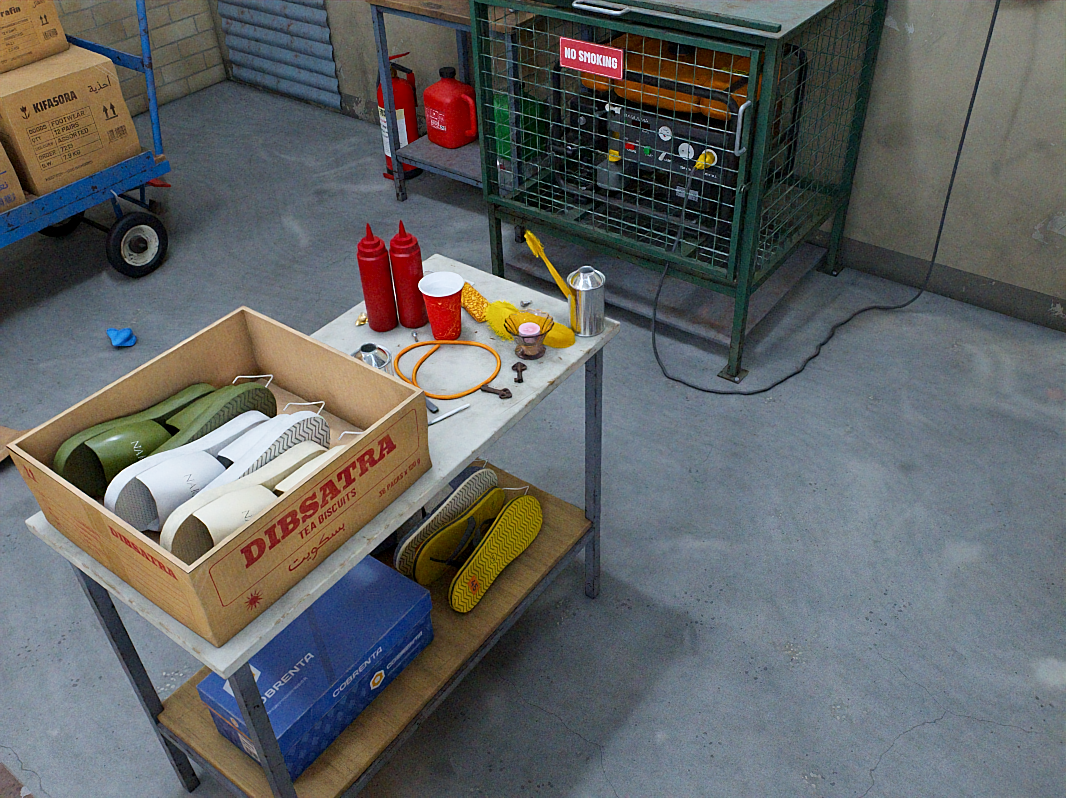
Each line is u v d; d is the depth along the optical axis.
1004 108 2.727
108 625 1.554
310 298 3.257
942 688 2.008
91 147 3.083
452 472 1.470
